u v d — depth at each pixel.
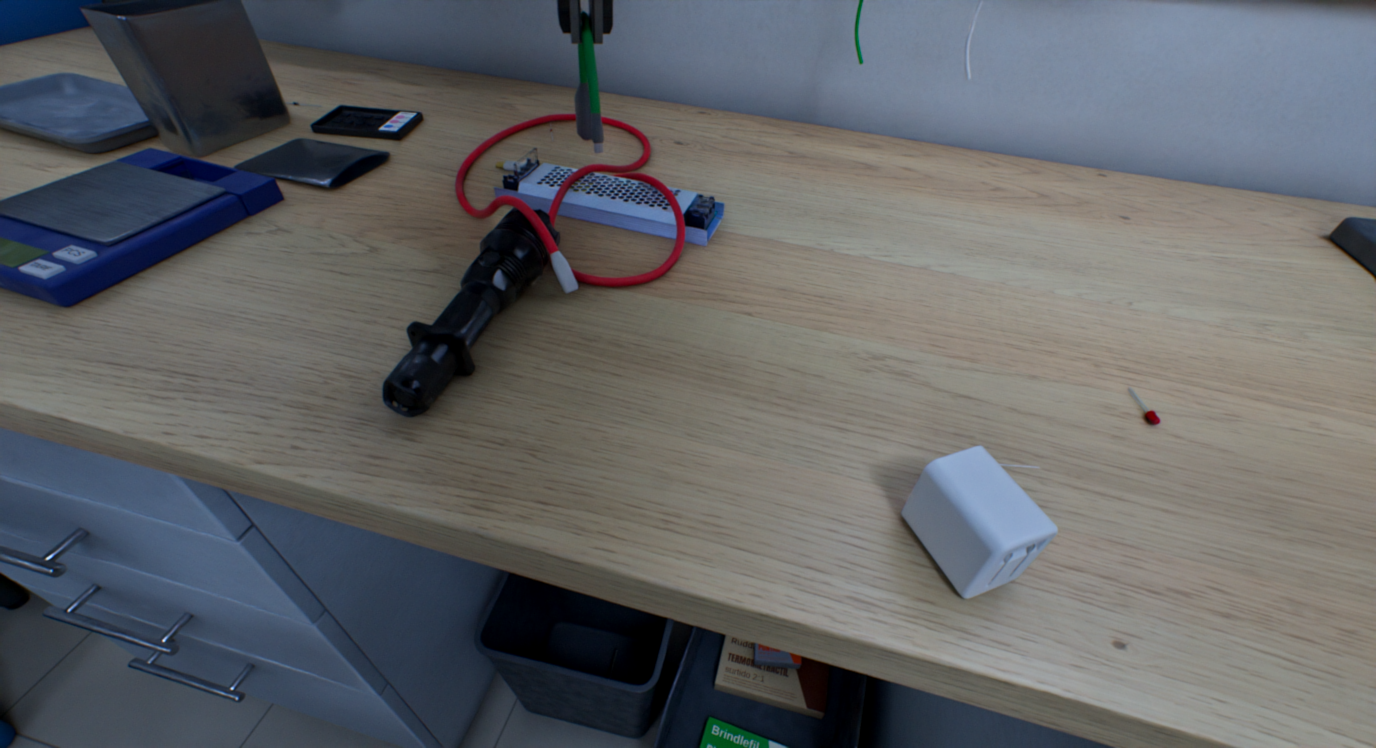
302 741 1.000
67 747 0.983
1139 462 0.337
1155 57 0.566
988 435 0.346
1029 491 0.318
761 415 0.348
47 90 0.611
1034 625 0.264
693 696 1.078
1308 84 0.551
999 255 0.494
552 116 0.641
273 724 1.016
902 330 0.413
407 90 0.694
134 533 0.539
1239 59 0.552
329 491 0.297
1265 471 0.337
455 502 0.295
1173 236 0.535
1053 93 0.605
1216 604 0.276
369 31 0.755
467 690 0.985
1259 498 0.323
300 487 0.303
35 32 0.740
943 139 0.662
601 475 0.311
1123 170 0.635
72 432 0.331
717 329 0.403
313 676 0.758
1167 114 0.593
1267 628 0.269
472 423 0.332
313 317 0.391
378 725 0.870
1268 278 0.490
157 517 0.493
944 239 0.508
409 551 0.726
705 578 0.272
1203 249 0.520
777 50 0.646
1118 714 0.241
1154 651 0.258
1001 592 0.275
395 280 0.425
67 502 0.526
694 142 0.628
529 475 0.309
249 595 0.581
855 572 0.278
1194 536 0.303
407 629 0.762
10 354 0.352
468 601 0.915
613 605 1.077
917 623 0.262
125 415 0.323
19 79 0.647
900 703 0.850
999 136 0.645
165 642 0.671
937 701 0.709
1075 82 0.594
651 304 0.419
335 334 0.380
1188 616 0.271
